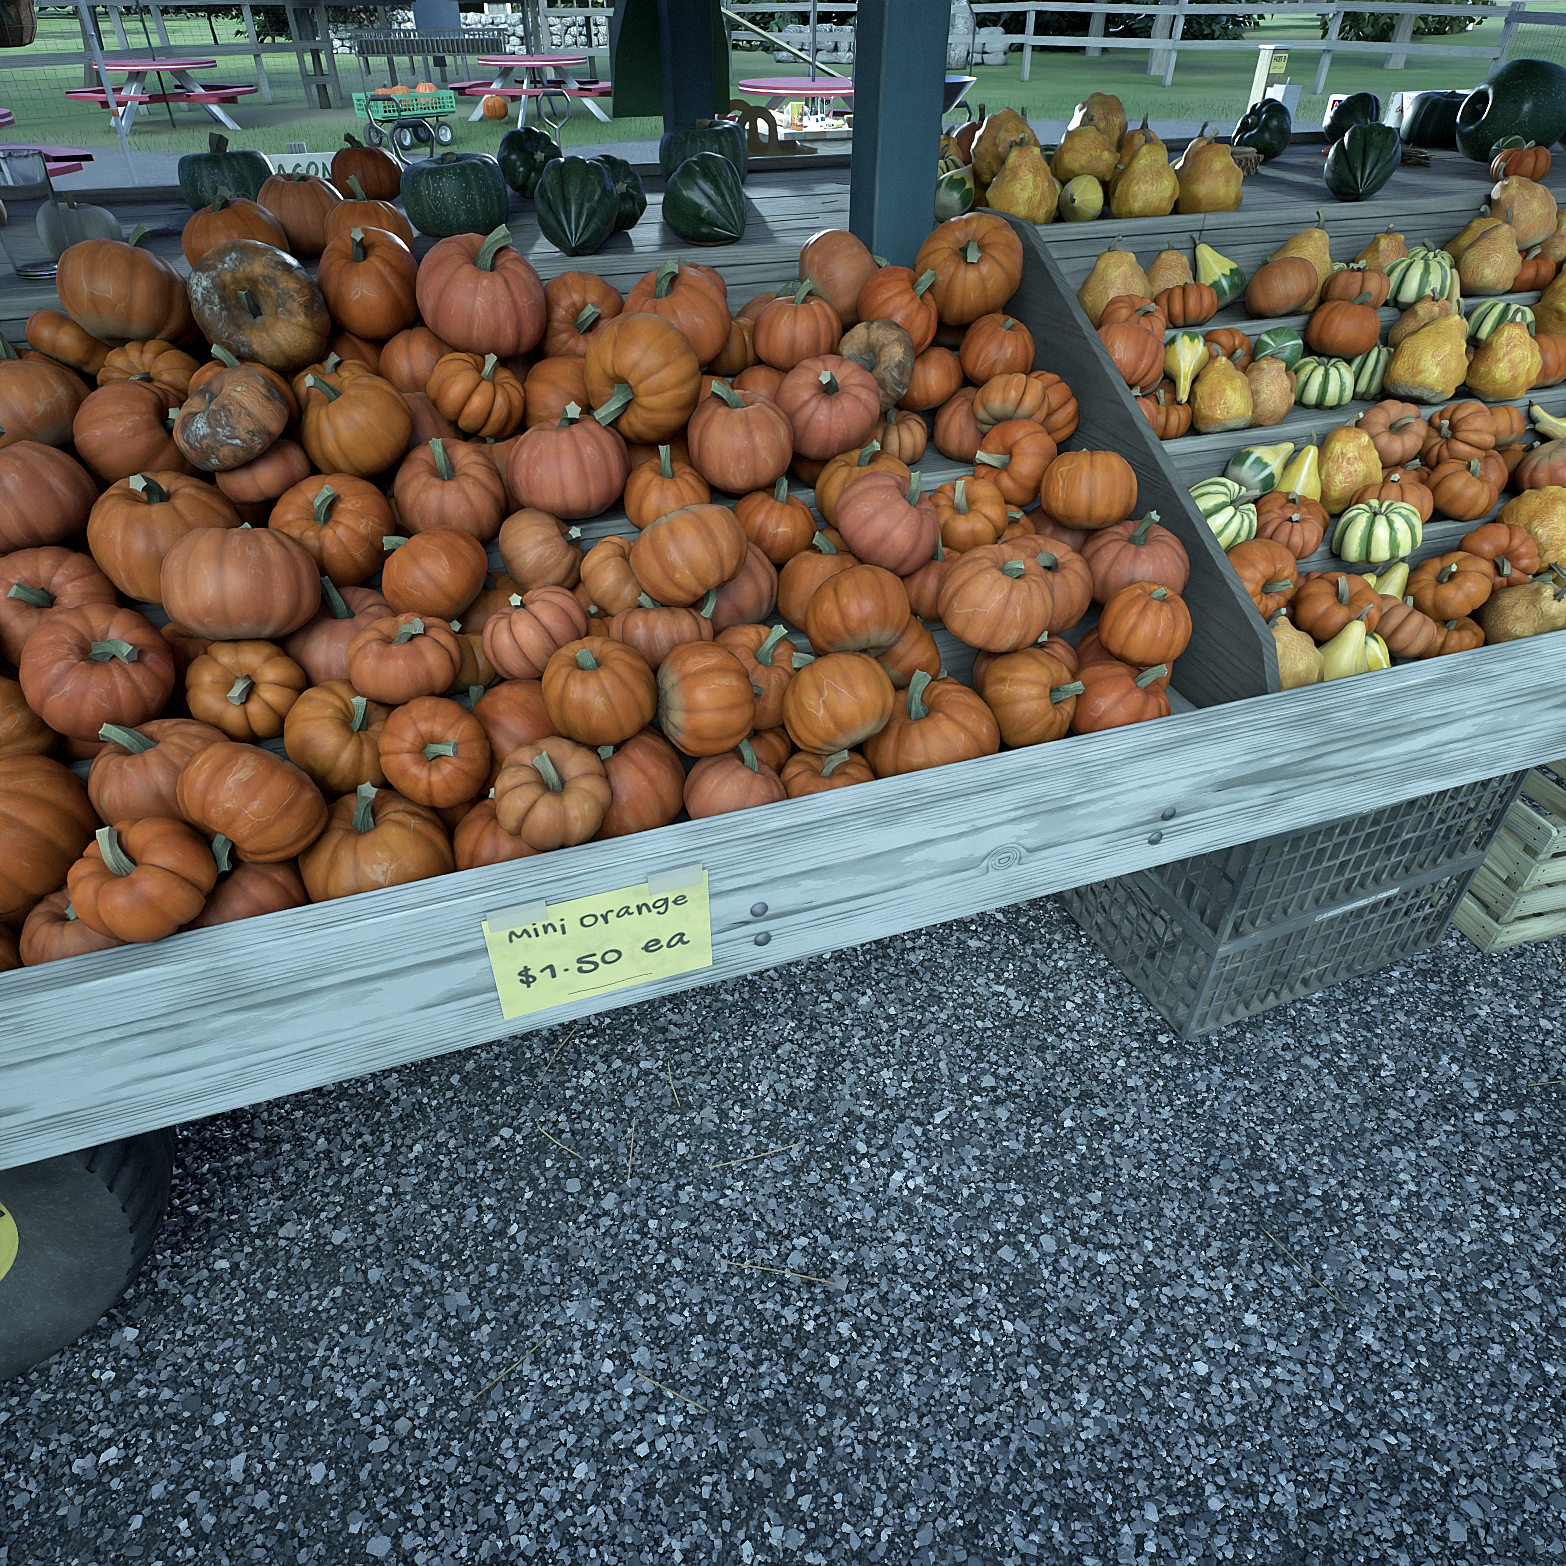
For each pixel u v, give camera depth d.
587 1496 1.269
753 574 1.091
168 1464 1.301
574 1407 1.348
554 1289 1.470
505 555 1.088
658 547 0.974
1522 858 1.869
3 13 4.345
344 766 0.936
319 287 1.178
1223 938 1.655
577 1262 1.507
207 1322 1.440
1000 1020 1.860
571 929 0.925
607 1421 1.335
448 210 1.544
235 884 0.870
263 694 0.958
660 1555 1.224
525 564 1.081
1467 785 1.840
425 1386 1.370
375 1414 1.345
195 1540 1.237
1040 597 1.047
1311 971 1.861
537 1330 1.430
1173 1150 1.648
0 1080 0.816
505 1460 1.304
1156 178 1.576
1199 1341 1.415
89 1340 1.421
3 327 1.194
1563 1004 1.882
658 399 1.097
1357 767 1.187
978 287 1.276
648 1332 1.425
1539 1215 1.556
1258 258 1.681
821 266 1.299
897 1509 1.261
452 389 1.110
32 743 0.904
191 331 1.170
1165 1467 1.293
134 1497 1.273
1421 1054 1.798
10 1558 1.223
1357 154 1.778
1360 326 1.486
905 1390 1.364
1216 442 1.407
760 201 1.860
